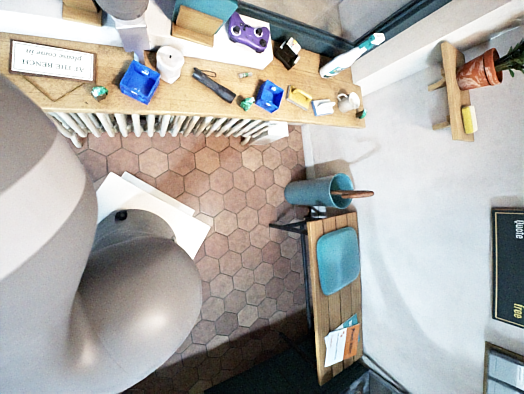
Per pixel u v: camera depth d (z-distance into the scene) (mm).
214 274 1331
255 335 1458
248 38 630
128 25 400
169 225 617
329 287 1126
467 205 815
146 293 213
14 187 84
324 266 1112
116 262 223
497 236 726
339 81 966
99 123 915
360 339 1301
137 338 196
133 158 1130
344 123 972
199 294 277
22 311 101
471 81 665
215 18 488
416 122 955
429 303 973
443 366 926
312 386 1228
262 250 1496
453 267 876
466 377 844
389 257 1147
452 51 696
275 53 796
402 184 1049
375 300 1244
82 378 168
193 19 498
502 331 736
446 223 889
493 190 738
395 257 1116
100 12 462
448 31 655
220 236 1356
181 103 634
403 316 1093
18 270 91
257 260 1476
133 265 225
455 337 879
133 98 571
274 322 1533
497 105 700
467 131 704
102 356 179
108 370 182
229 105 707
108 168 1072
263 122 1042
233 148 1410
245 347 1419
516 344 700
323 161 1524
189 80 645
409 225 1036
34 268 97
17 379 126
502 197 716
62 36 480
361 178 1263
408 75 951
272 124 1001
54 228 104
